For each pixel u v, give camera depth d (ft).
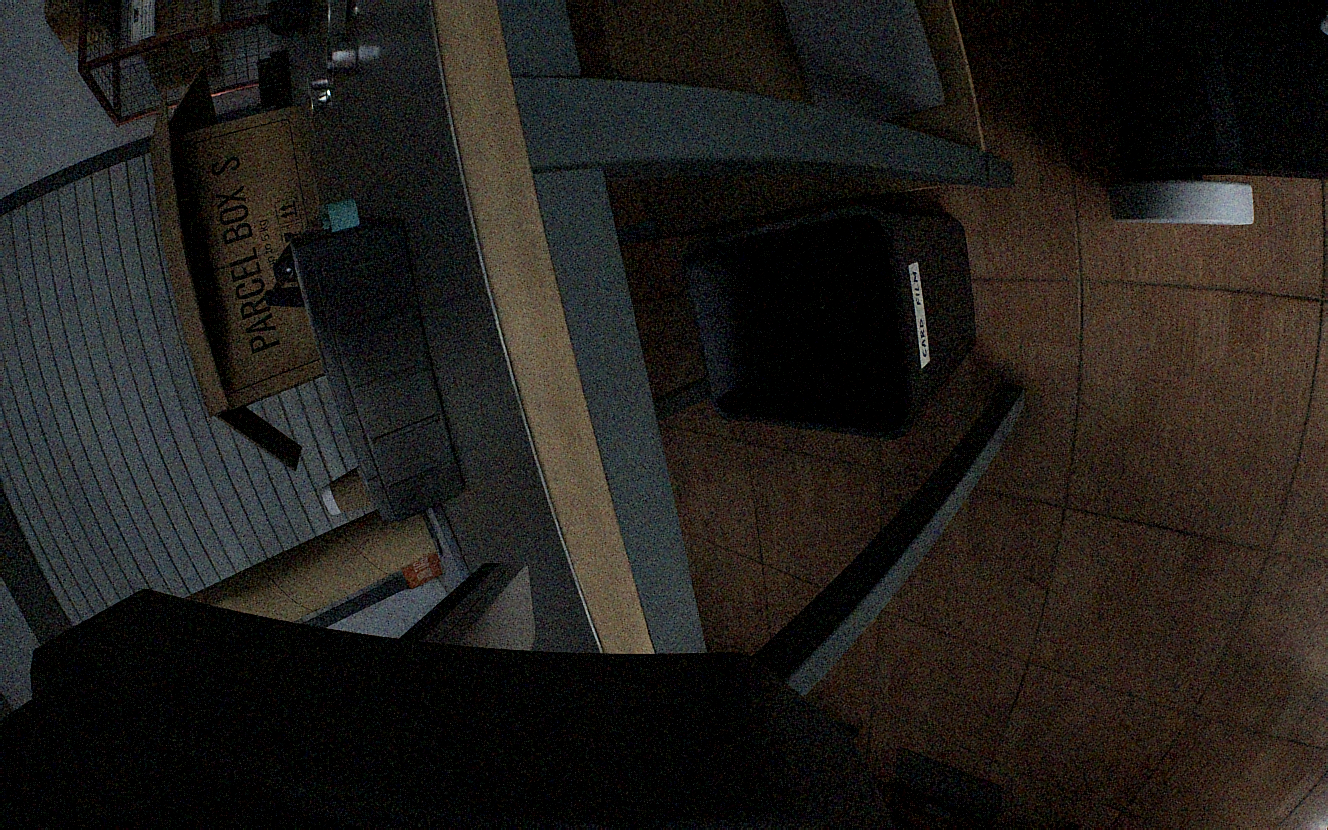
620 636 0.592
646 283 4.604
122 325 3.778
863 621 1.270
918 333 1.839
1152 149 1.036
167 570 4.388
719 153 0.712
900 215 1.787
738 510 4.789
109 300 3.613
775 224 1.968
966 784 3.466
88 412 3.605
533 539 0.597
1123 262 1.690
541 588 0.664
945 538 3.088
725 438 4.557
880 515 3.483
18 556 2.777
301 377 1.431
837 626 1.184
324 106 0.838
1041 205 1.920
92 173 3.083
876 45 1.676
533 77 0.516
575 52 0.553
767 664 1.121
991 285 2.307
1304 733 1.020
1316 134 0.530
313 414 5.528
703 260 2.526
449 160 0.403
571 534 0.529
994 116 1.902
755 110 0.749
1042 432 2.338
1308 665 1.071
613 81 0.579
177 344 4.287
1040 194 1.900
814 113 0.852
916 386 1.857
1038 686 2.723
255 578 0.953
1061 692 2.571
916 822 4.184
